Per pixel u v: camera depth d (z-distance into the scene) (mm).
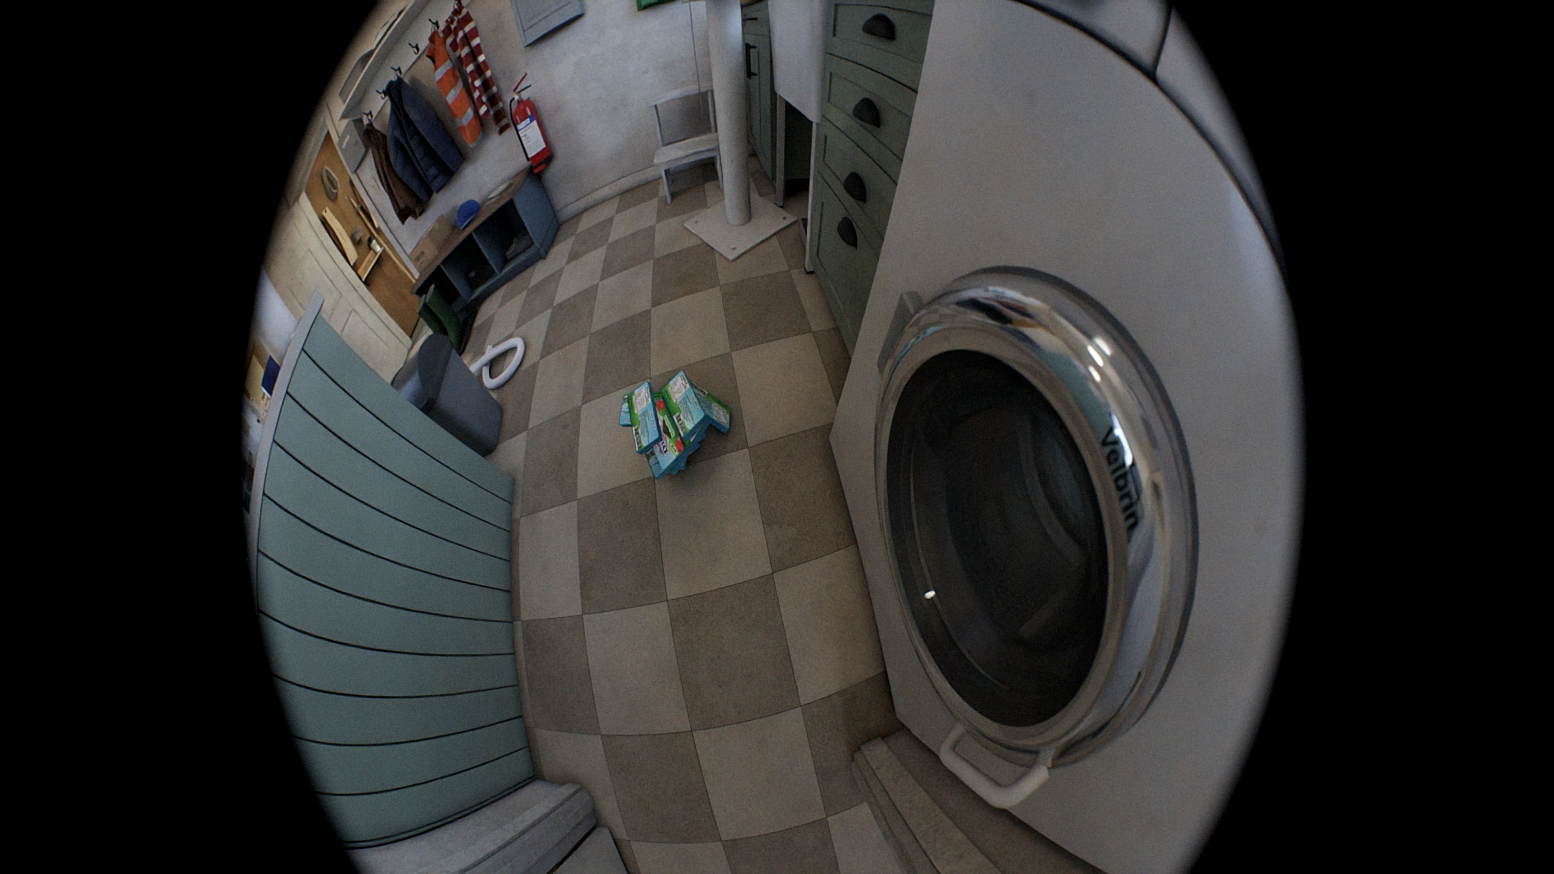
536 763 490
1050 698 133
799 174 1227
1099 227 78
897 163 384
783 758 568
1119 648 70
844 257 725
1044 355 124
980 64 103
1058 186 97
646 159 1390
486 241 1009
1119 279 76
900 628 518
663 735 581
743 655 664
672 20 757
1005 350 160
